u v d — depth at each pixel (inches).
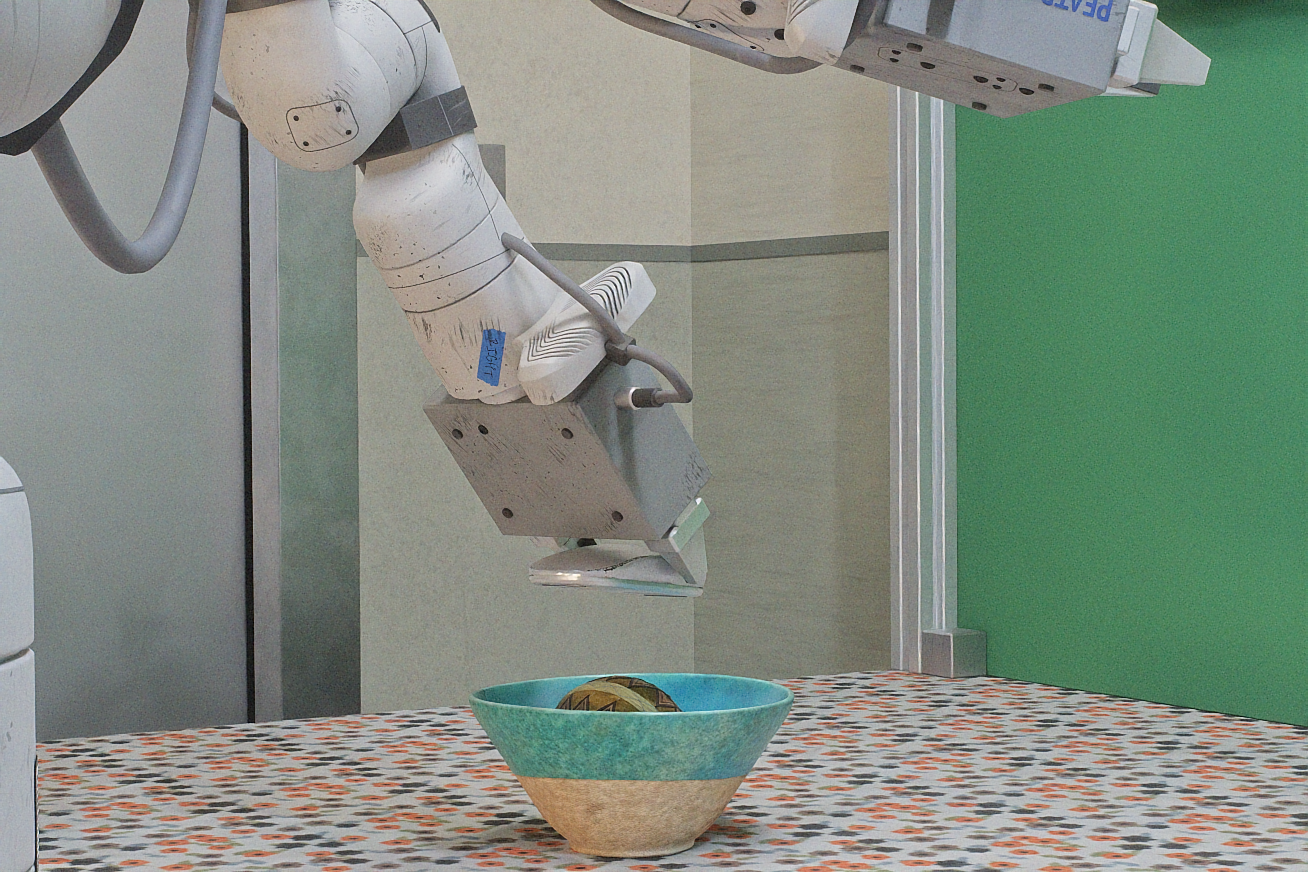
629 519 50.34
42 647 90.44
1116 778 61.95
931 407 82.41
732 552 99.21
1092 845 53.53
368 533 94.18
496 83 96.58
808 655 95.05
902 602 83.19
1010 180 80.43
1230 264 72.23
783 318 95.97
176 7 92.57
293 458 92.05
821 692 78.13
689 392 48.17
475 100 96.13
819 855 52.67
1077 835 54.66
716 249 99.62
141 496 92.24
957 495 83.05
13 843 13.83
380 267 48.79
